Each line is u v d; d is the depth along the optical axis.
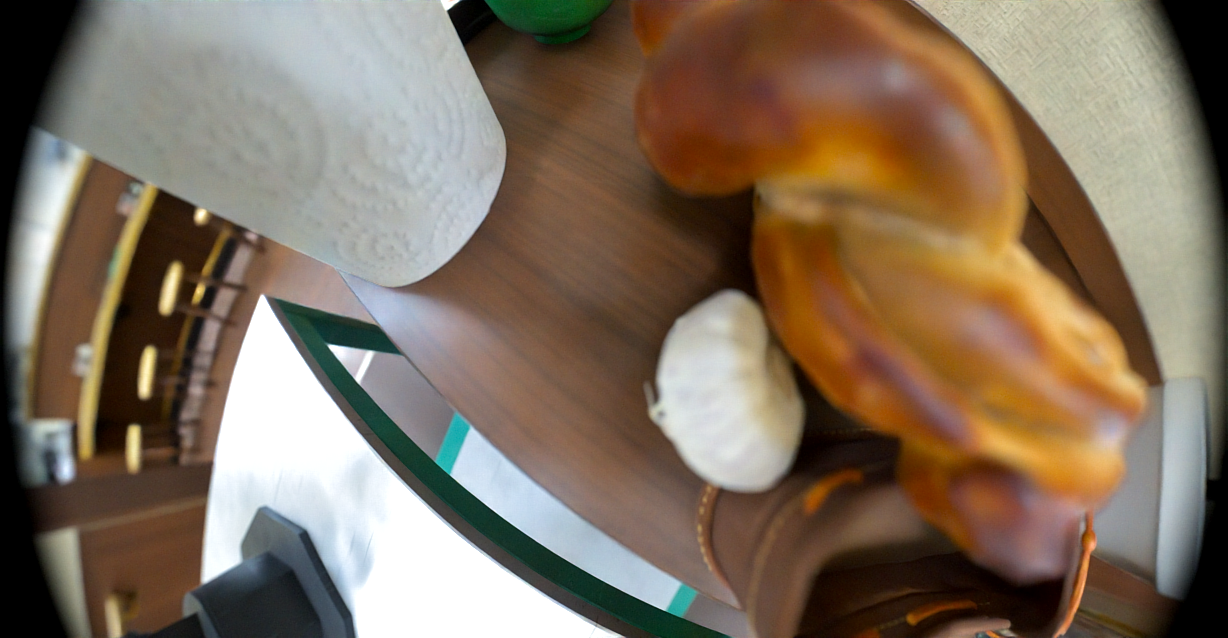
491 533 0.166
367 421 0.178
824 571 0.087
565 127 0.145
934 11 0.076
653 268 0.128
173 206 0.662
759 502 0.074
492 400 0.119
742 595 0.062
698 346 0.068
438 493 0.168
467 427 0.700
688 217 0.132
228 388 0.967
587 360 0.121
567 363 0.121
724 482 0.069
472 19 0.154
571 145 0.142
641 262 0.128
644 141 0.067
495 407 0.119
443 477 0.188
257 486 0.148
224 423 0.159
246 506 0.144
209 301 1.070
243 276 1.107
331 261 0.091
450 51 0.078
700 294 0.125
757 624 0.052
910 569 0.080
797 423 0.067
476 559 0.142
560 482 0.112
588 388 0.119
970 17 0.063
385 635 0.128
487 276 0.130
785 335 0.062
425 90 0.072
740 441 0.059
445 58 0.076
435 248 0.119
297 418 0.160
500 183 0.139
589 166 0.139
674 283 0.126
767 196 0.073
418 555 0.142
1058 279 0.098
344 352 0.977
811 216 0.052
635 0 0.065
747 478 0.064
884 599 0.066
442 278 0.131
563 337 0.123
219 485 0.146
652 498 0.110
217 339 1.036
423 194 0.094
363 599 0.134
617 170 0.138
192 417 0.936
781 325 0.062
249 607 0.081
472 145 0.107
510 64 0.160
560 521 0.561
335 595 0.130
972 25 0.065
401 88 0.064
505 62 0.160
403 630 0.130
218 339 1.035
